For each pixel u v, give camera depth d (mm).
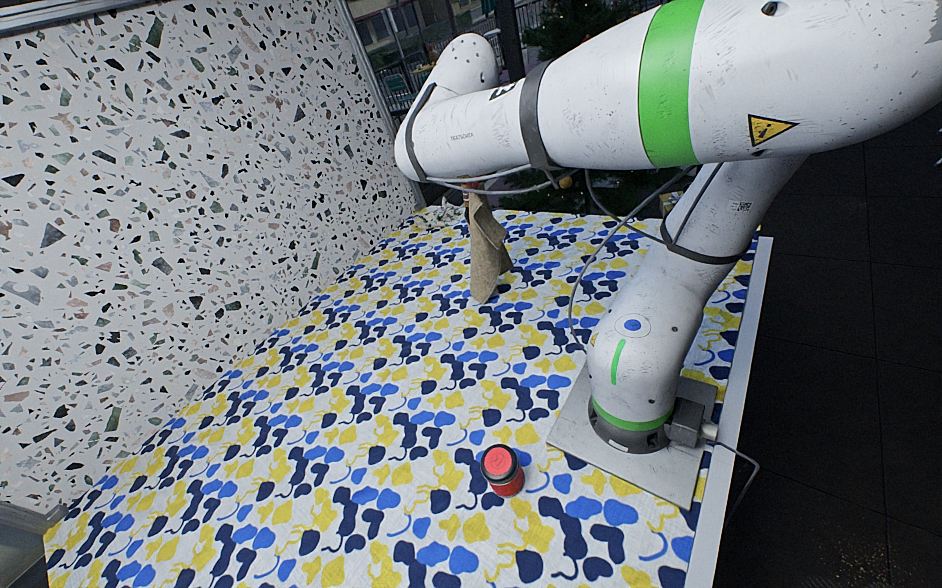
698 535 524
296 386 1018
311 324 1231
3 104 728
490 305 1033
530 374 816
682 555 511
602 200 1810
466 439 742
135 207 916
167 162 947
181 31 917
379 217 1528
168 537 776
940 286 1438
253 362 1165
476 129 405
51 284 829
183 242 1009
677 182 1749
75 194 830
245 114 1065
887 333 1363
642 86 262
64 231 828
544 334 892
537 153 361
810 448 1166
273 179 1163
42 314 827
